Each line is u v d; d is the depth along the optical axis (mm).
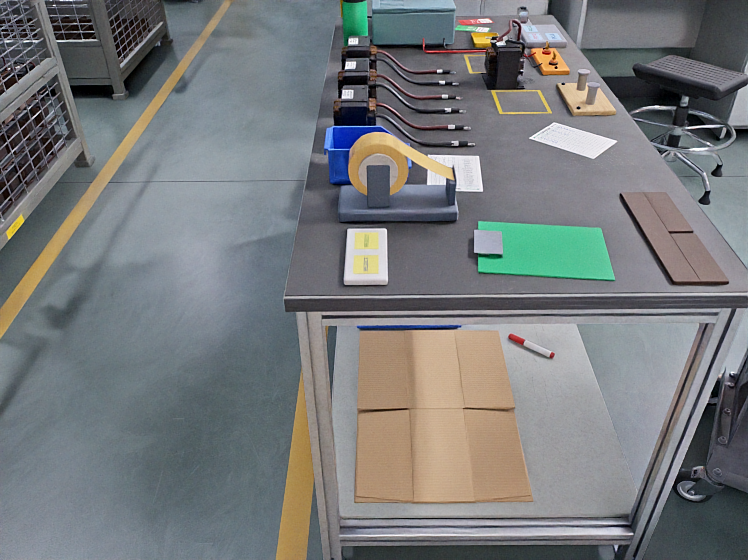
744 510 1592
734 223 2631
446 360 1756
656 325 2140
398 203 1169
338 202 1218
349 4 1757
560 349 1822
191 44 4581
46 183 2721
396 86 1585
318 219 1171
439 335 1837
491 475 1477
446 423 1586
